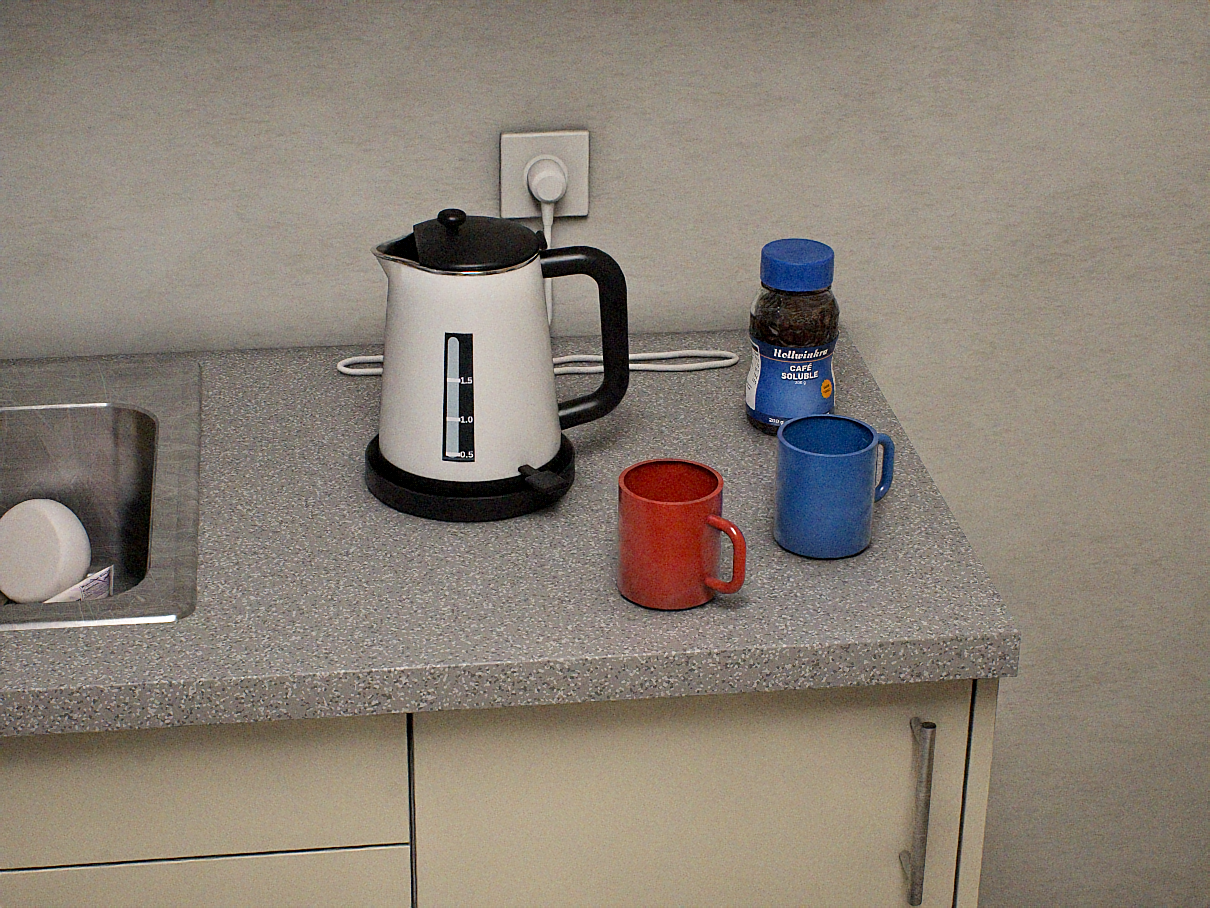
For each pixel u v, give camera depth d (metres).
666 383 2.316
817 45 2.324
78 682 1.811
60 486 2.275
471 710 1.908
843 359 2.373
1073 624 2.644
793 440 2.031
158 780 1.896
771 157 2.366
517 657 1.853
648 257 2.393
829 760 1.973
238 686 1.824
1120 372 2.519
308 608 1.917
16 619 1.887
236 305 2.357
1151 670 2.683
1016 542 2.590
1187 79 2.390
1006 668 1.910
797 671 1.885
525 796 1.949
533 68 2.296
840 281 2.432
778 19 2.307
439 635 1.881
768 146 2.361
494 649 1.863
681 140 2.346
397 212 2.338
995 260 2.445
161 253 2.324
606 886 1.997
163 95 2.259
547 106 2.313
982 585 1.965
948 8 2.325
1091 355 2.506
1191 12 2.360
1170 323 2.502
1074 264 2.459
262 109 2.277
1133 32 2.361
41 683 1.809
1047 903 2.802
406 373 2.036
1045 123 2.389
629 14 2.286
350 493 2.098
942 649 1.895
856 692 1.949
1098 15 2.349
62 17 2.215
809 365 2.180
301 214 2.326
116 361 2.335
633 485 1.947
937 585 1.964
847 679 1.895
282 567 1.977
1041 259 2.452
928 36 2.335
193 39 2.240
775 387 2.190
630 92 2.318
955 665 1.903
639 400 2.280
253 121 2.281
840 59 2.333
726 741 1.952
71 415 2.251
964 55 2.348
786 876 2.017
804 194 2.387
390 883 1.967
